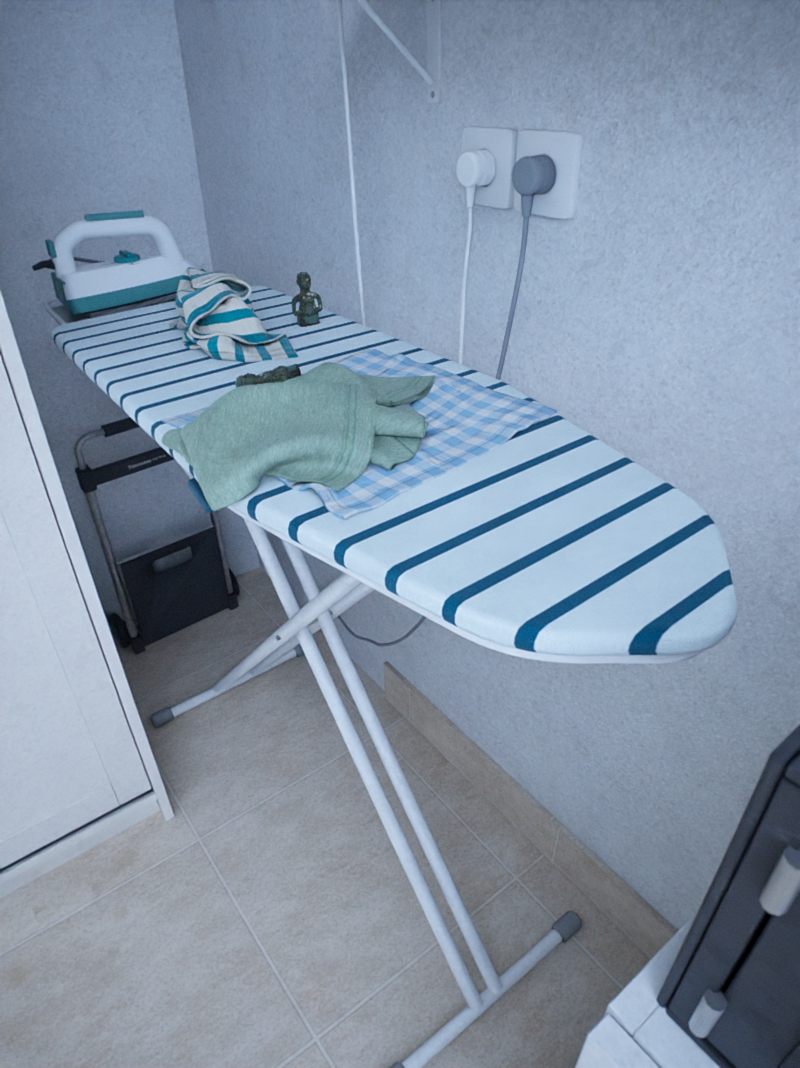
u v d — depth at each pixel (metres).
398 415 0.620
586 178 0.692
